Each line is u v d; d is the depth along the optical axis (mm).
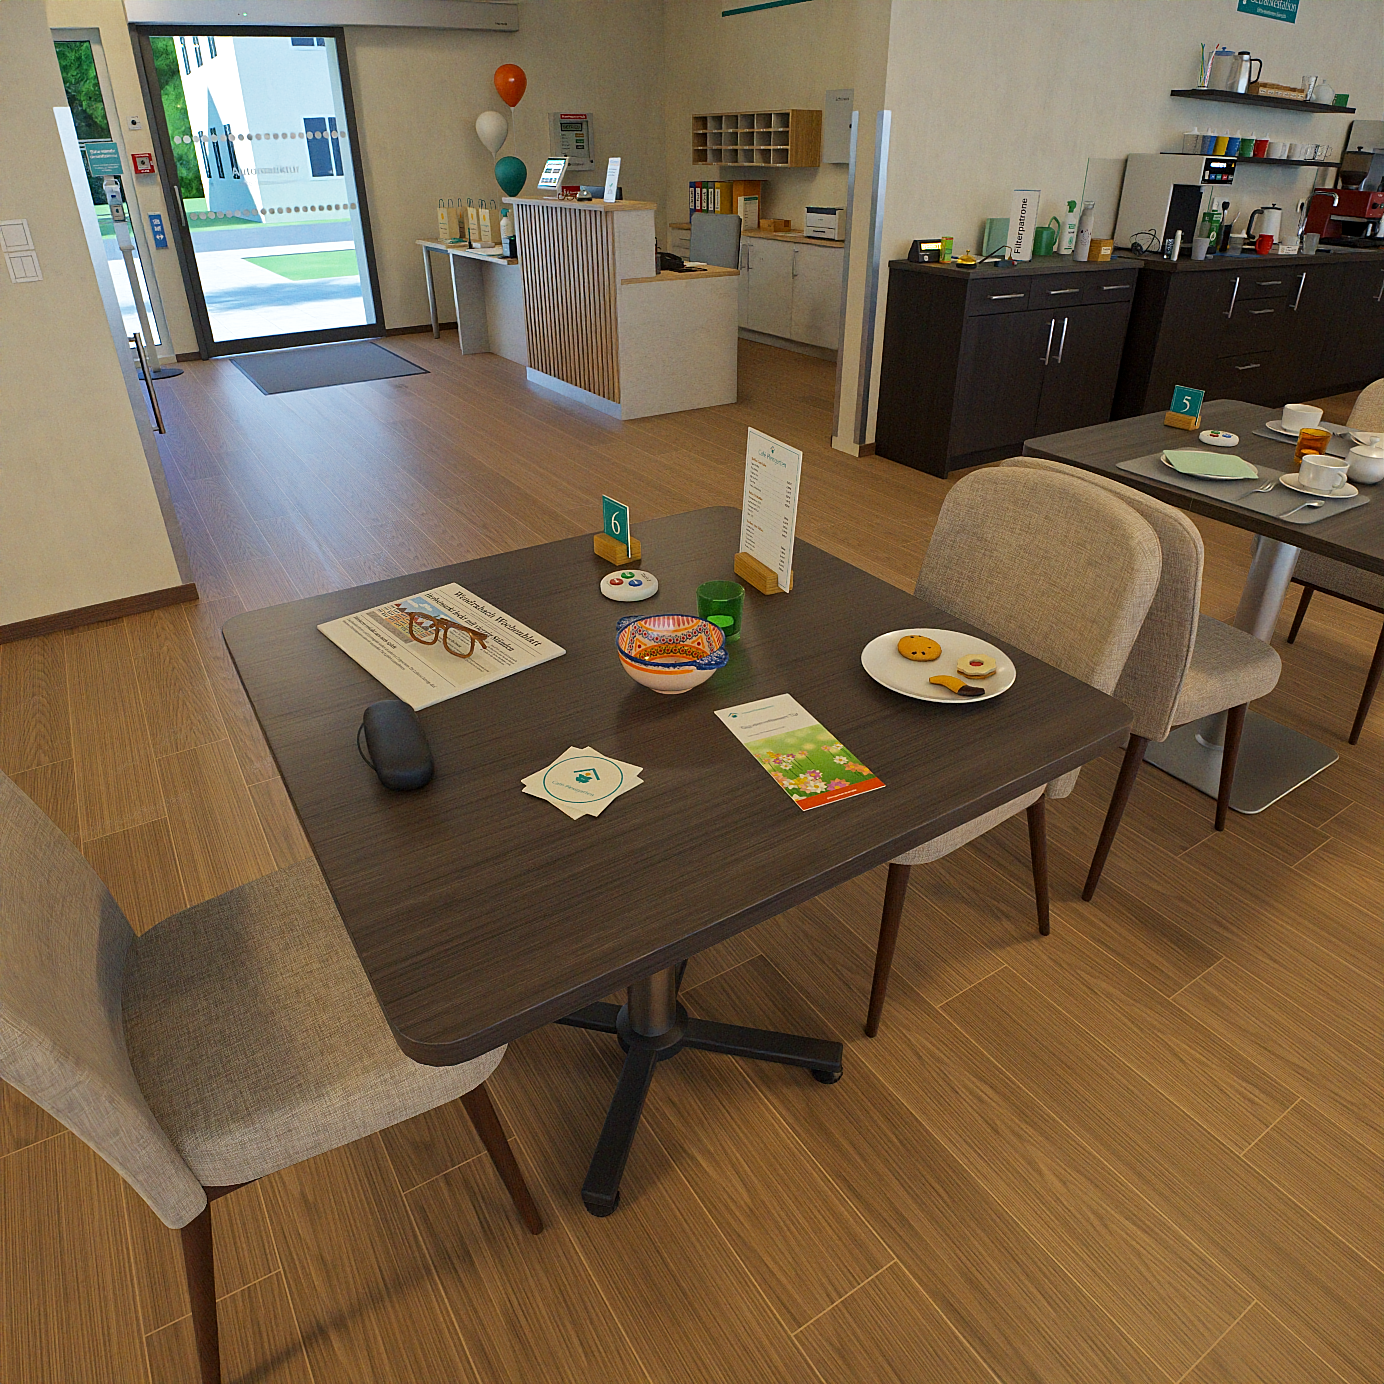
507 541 3617
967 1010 1659
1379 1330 1168
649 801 962
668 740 1060
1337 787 2227
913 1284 1247
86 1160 1390
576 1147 1430
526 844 903
